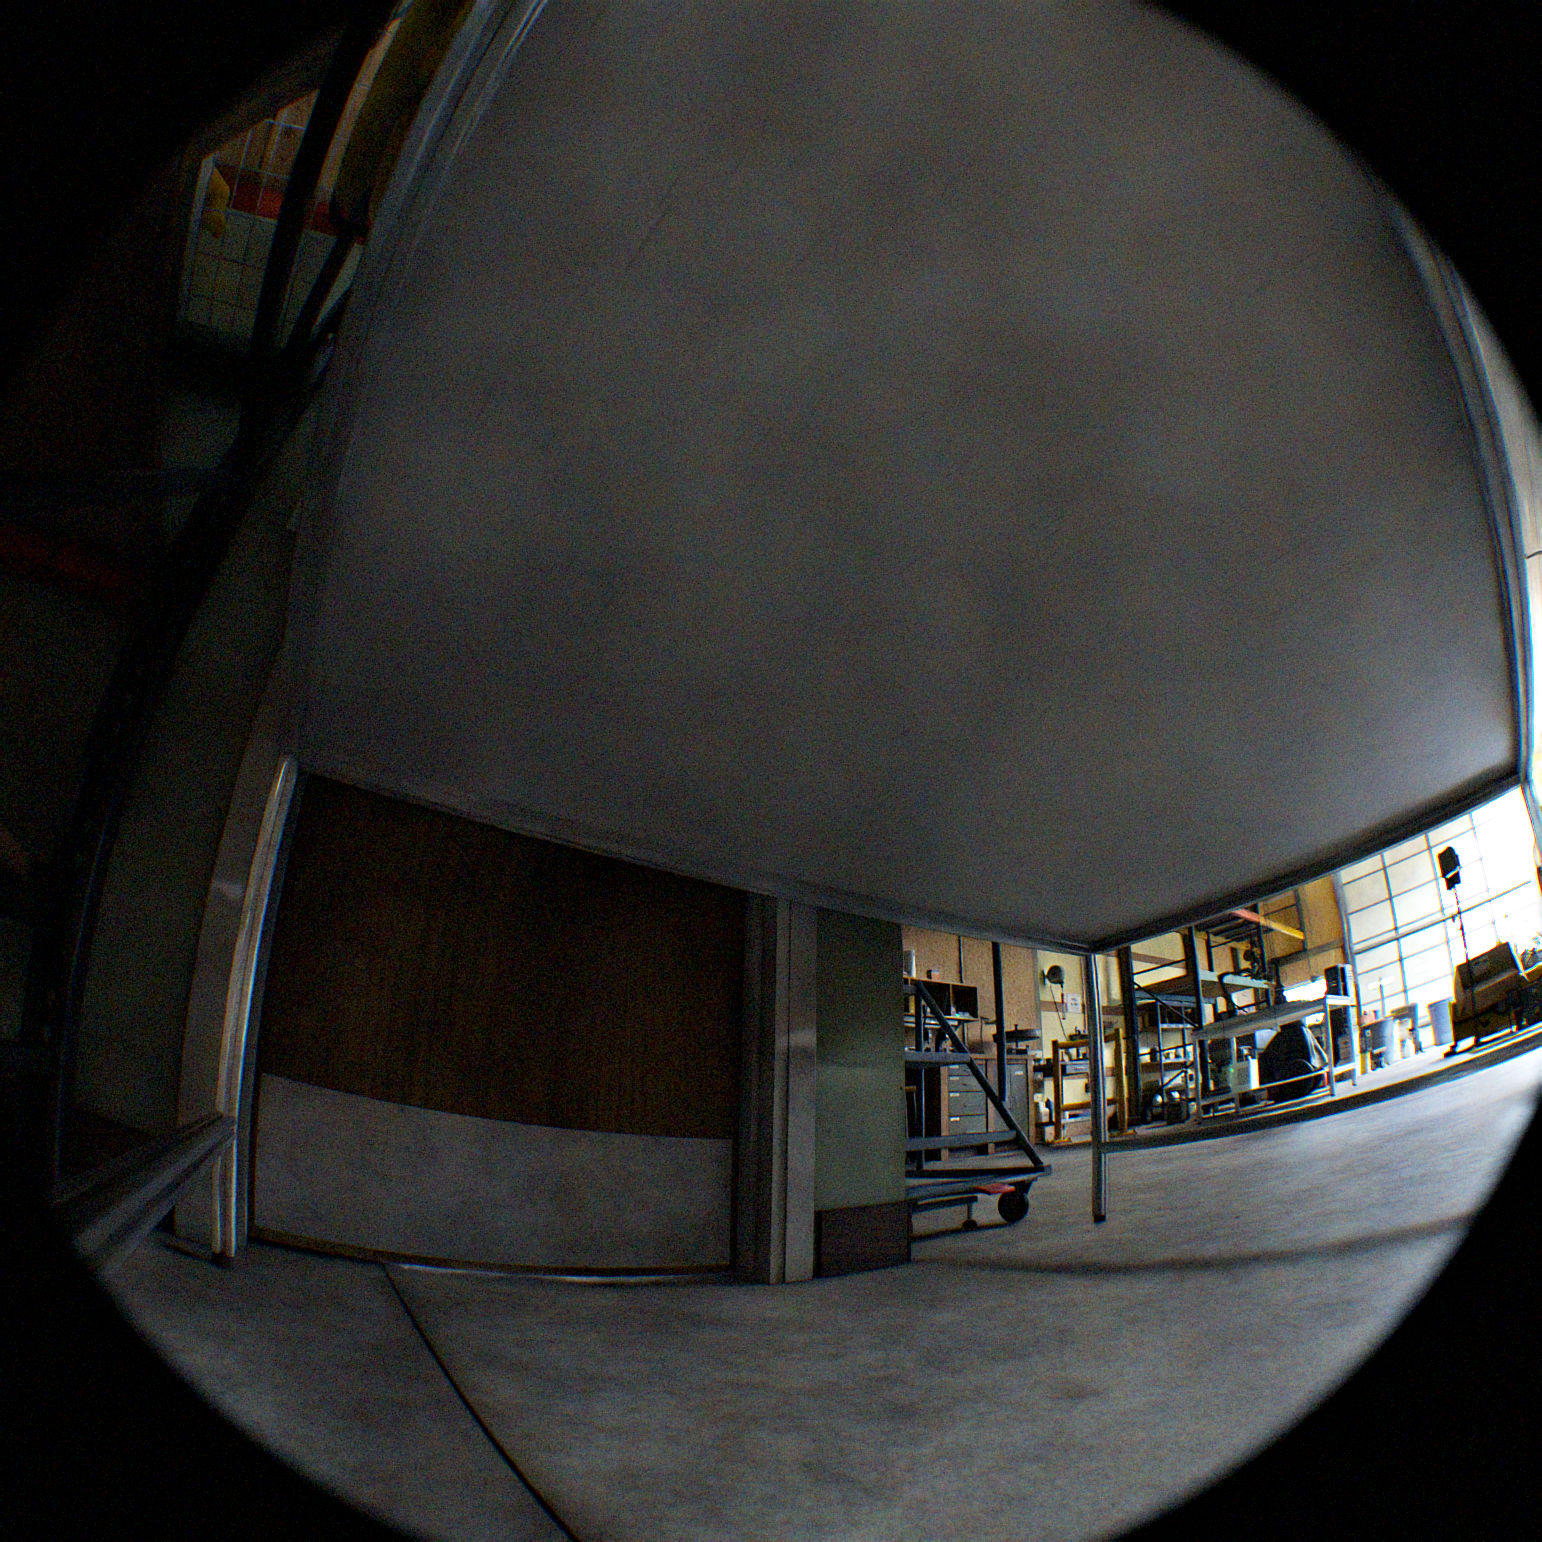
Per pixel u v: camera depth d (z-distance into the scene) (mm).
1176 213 316
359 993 1030
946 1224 1823
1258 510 528
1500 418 3313
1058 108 272
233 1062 721
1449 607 583
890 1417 494
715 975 1427
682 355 453
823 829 1154
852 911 1429
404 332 415
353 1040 995
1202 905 1572
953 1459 386
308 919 1022
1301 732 853
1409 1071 4232
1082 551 603
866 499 569
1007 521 580
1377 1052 7000
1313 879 1347
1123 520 564
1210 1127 1353
